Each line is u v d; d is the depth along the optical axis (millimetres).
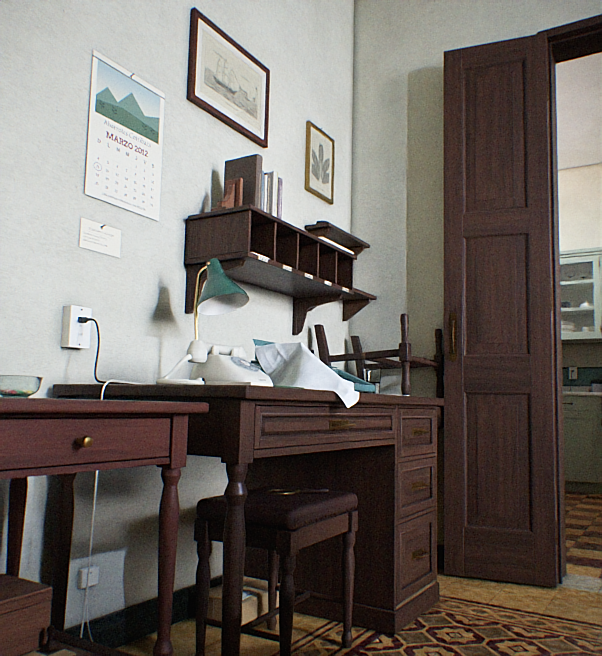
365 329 3166
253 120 2519
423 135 3108
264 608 2082
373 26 3326
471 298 2791
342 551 2115
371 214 3216
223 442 1358
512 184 2774
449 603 2319
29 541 1612
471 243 2817
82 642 1343
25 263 1630
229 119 2373
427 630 2031
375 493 2074
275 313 2634
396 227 3134
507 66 2844
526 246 2727
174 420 1244
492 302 2751
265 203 2209
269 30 2671
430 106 3104
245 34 2517
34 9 1679
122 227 1920
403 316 2569
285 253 2292
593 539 3552
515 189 2769
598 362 6060
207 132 2289
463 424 2740
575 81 4704
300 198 2844
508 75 2832
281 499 1749
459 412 2750
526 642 1946
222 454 1356
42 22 1699
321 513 1710
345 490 2132
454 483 2726
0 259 1570
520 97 2807
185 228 2165
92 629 1756
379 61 3284
